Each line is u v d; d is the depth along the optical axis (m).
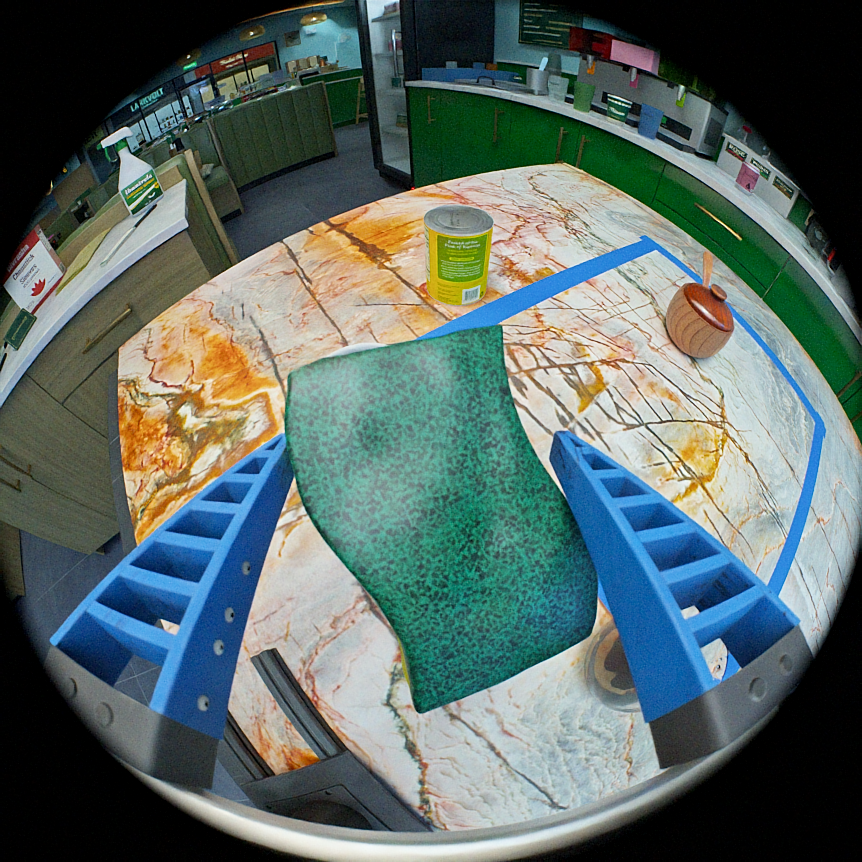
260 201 2.166
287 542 0.272
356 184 2.126
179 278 0.516
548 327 0.372
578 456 0.087
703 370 0.344
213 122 1.579
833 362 0.387
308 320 0.390
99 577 0.881
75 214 2.521
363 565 0.081
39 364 0.363
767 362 0.354
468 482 0.089
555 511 0.093
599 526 0.072
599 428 0.311
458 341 0.094
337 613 0.245
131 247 0.404
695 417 0.313
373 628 0.240
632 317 0.383
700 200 0.564
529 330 0.370
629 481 0.078
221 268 0.802
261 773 0.155
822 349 0.414
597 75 0.659
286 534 0.276
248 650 0.227
